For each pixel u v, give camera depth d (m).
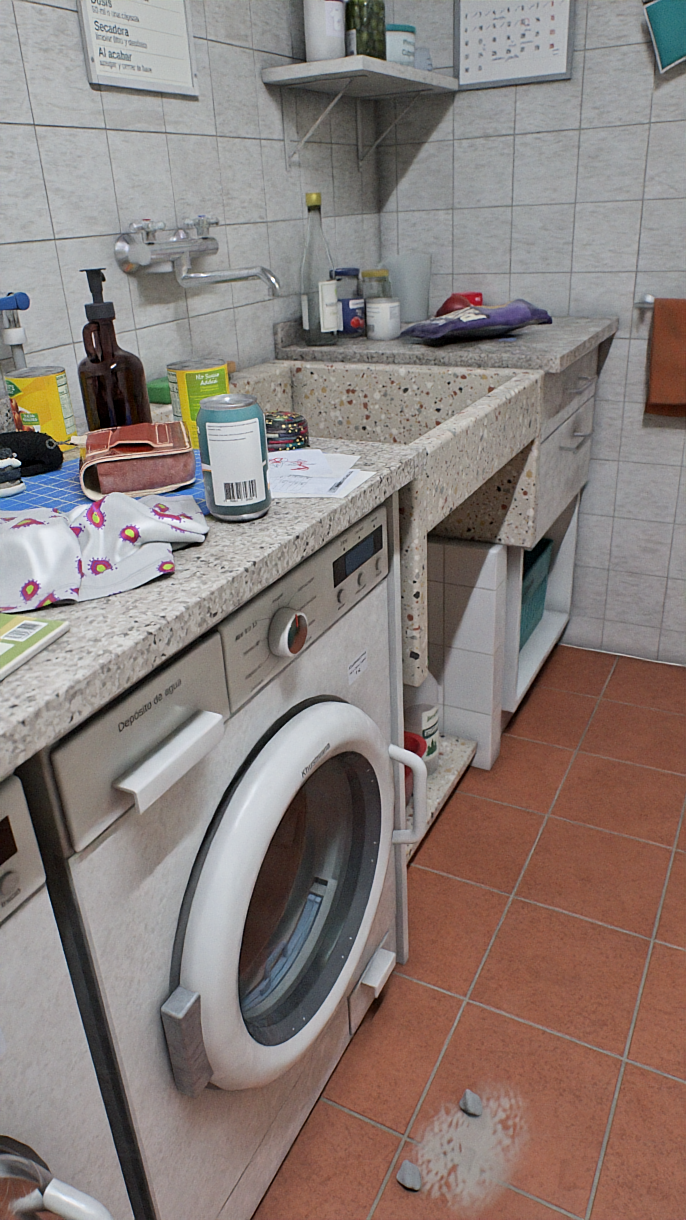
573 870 1.623
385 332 1.860
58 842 0.660
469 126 1.992
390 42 1.761
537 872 1.623
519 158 1.970
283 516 0.841
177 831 0.787
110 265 1.371
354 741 1.006
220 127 1.559
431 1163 1.143
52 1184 0.634
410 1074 1.261
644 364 2.027
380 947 1.346
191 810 0.802
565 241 1.997
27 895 0.620
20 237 1.208
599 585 2.307
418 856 1.679
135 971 0.762
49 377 1.072
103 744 0.665
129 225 1.369
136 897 0.746
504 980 1.404
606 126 1.865
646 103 1.813
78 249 1.306
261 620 0.853
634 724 2.052
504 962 1.437
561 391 1.782
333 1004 1.079
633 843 1.681
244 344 1.735
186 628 0.664
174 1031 0.801
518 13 1.850
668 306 1.885
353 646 1.072
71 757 0.635
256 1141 1.049
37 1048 0.662
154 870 0.764
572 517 2.226
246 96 1.612
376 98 2.011
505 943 1.473
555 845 1.687
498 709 1.895
